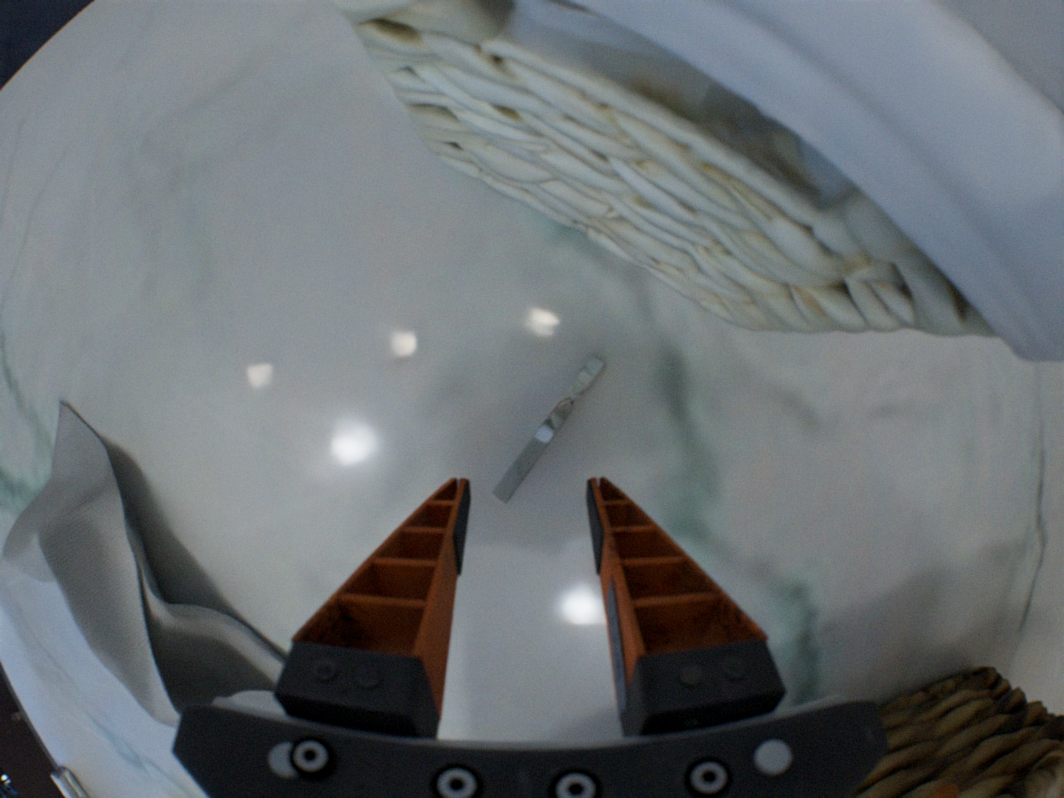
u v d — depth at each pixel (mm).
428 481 165
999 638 166
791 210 75
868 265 69
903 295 73
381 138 164
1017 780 65
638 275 164
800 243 82
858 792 112
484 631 166
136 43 163
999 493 165
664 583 101
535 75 81
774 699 63
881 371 164
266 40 163
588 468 165
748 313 141
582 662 166
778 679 64
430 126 131
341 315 165
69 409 164
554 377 165
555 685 167
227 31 163
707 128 80
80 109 163
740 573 166
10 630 169
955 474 165
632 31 66
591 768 50
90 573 135
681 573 100
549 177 135
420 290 164
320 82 163
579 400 165
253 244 164
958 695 134
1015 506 165
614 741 63
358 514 166
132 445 166
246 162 164
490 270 164
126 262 165
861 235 62
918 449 165
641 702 66
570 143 104
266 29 163
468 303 164
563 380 165
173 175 164
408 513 166
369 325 165
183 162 164
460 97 105
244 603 167
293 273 165
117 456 166
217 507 166
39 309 165
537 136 113
